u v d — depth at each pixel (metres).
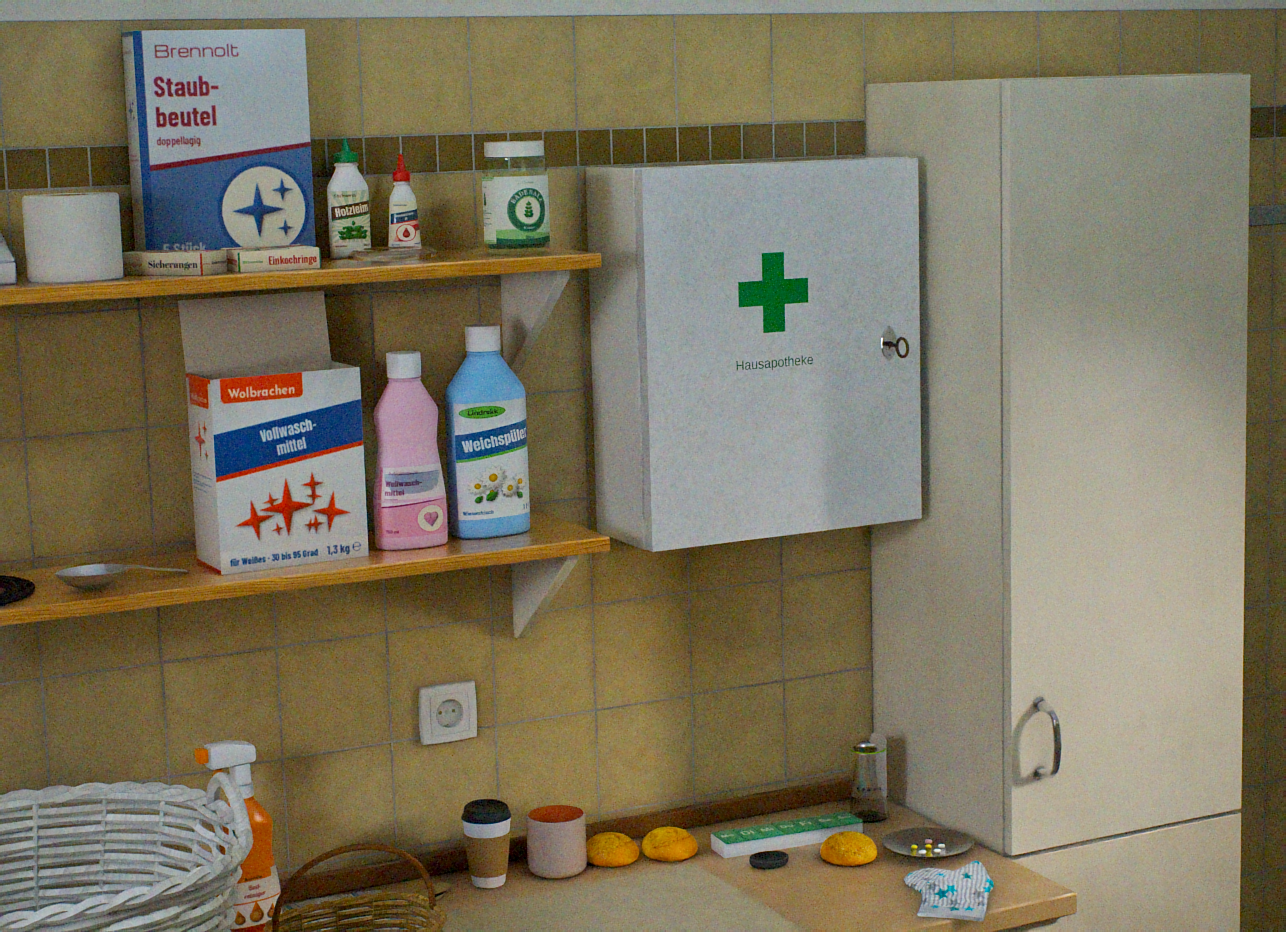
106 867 2.616
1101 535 3.012
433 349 2.930
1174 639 3.090
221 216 2.719
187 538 2.817
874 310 3.020
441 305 2.928
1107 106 2.929
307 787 2.929
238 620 2.860
